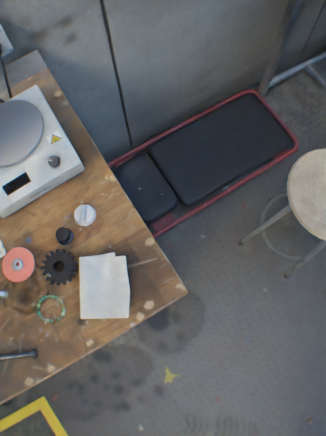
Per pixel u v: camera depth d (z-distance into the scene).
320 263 1.571
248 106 1.681
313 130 1.792
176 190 1.545
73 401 1.387
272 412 1.369
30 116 0.705
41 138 0.697
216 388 1.407
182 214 1.647
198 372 1.429
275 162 1.609
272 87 1.878
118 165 1.622
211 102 1.753
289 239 1.608
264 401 1.385
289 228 1.624
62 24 0.849
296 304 1.514
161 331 1.484
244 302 1.521
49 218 0.724
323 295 1.525
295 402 1.379
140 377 1.423
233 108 1.676
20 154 0.677
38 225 0.719
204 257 1.585
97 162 0.763
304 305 1.512
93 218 0.717
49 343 0.645
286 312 1.504
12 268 0.684
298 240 1.606
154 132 1.697
